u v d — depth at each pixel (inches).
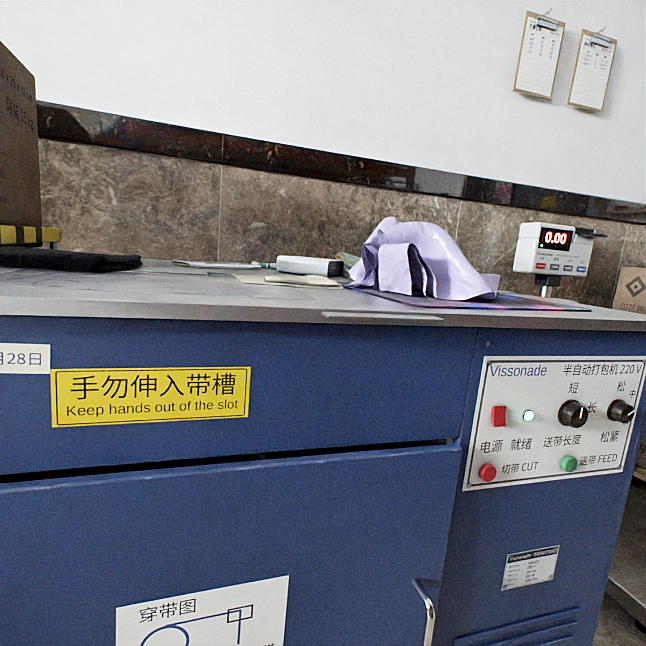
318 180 47.88
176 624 15.33
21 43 37.75
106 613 14.40
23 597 13.41
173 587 15.01
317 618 17.39
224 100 43.81
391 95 49.35
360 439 16.96
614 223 63.51
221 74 43.24
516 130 55.70
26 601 13.47
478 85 52.63
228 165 44.49
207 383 14.45
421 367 17.19
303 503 16.03
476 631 21.61
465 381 18.07
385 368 16.64
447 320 16.46
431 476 17.79
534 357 19.02
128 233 42.80
